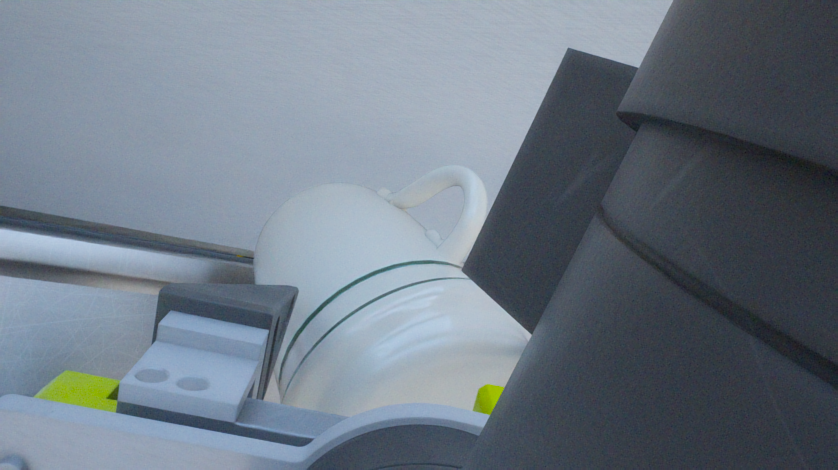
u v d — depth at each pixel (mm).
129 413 126
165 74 386
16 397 119
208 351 144
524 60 313
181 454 119
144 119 481
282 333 187
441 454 110
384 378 187
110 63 380
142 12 310
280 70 360
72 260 265
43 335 272
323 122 439
